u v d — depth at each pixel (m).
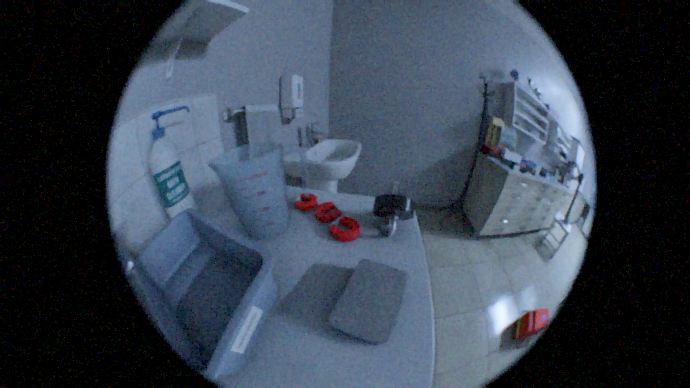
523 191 0.796
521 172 0.753
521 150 1.087
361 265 0.163
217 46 0.209
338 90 1.338
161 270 0.064
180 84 0.153
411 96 1.238
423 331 0.098
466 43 0.779
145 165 0.101
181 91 0.168
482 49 0.736
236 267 0.158
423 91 1.187
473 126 1.202
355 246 0.227
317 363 0.068
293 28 0.535
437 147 1.408
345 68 1.220
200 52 0.161
